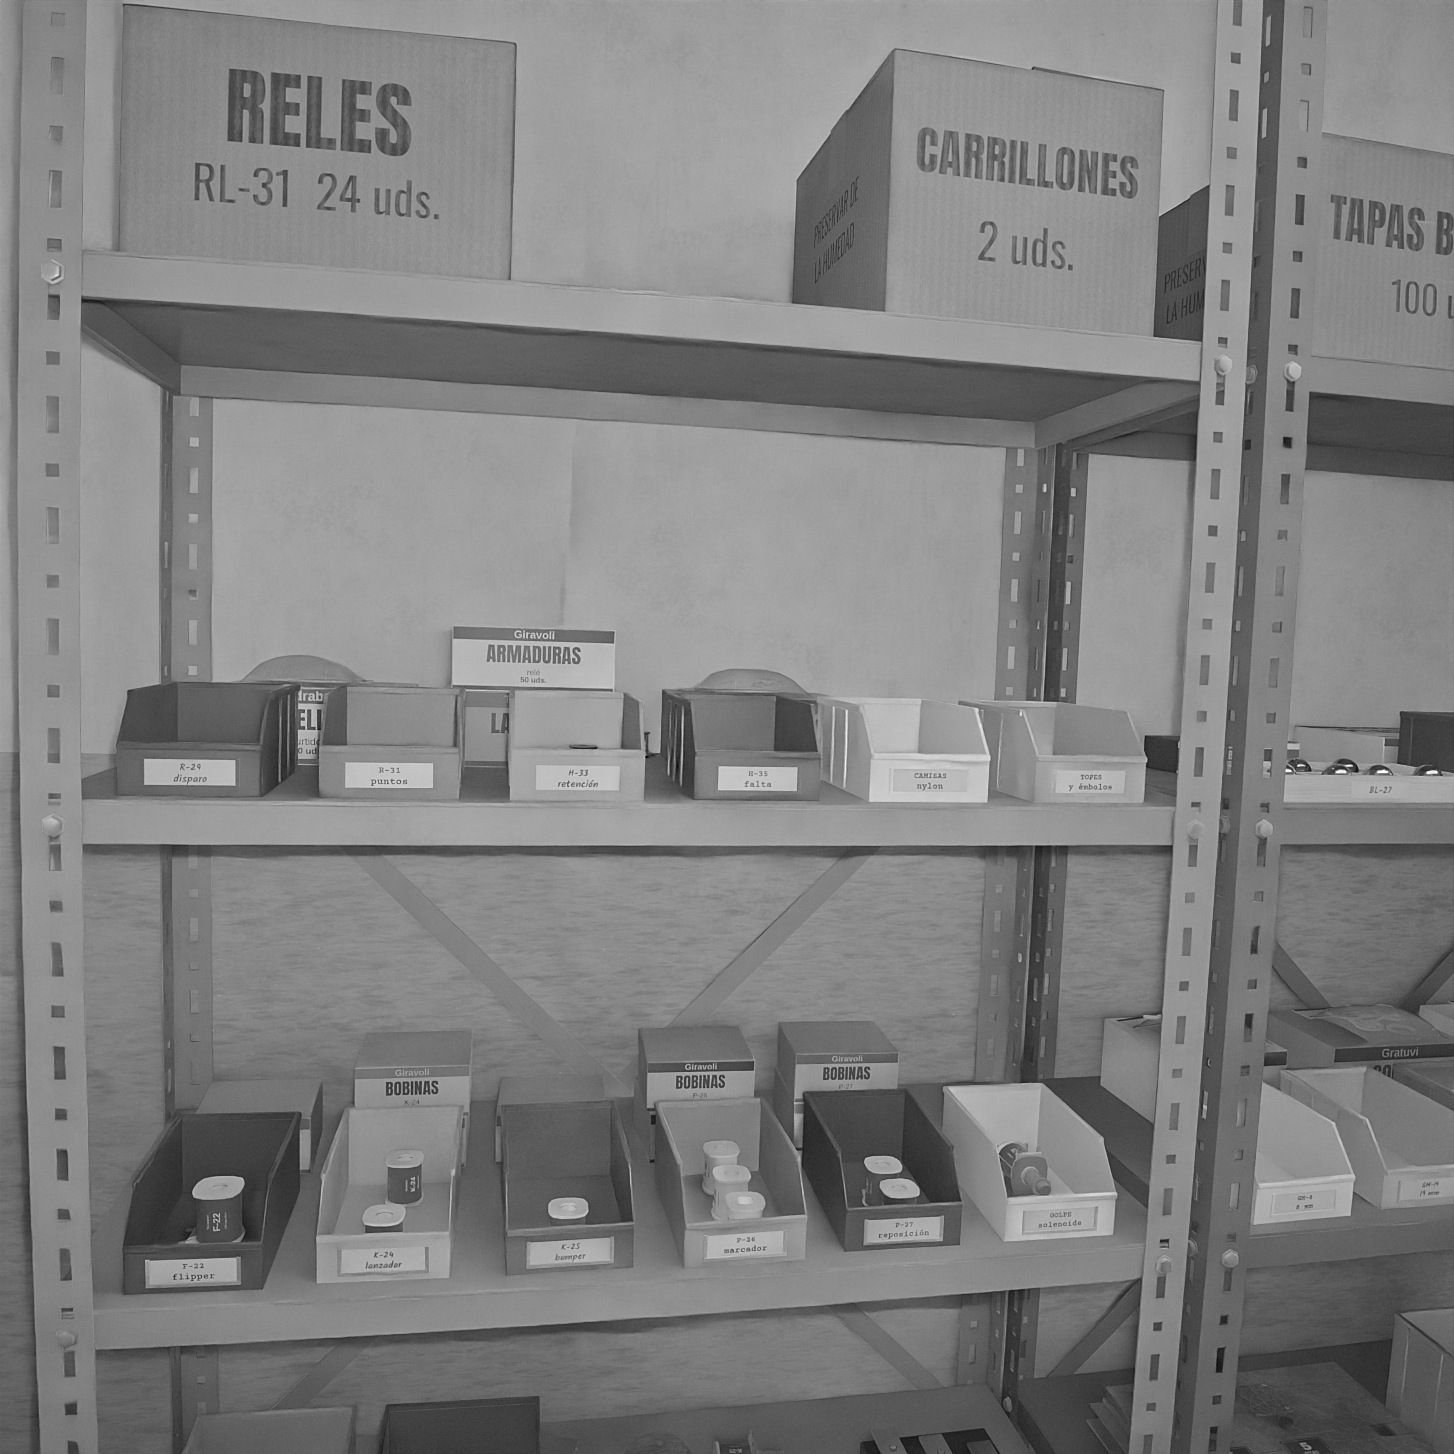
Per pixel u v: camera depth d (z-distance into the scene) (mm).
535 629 1121
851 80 1286
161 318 989
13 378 1158
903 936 1376
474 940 1286
